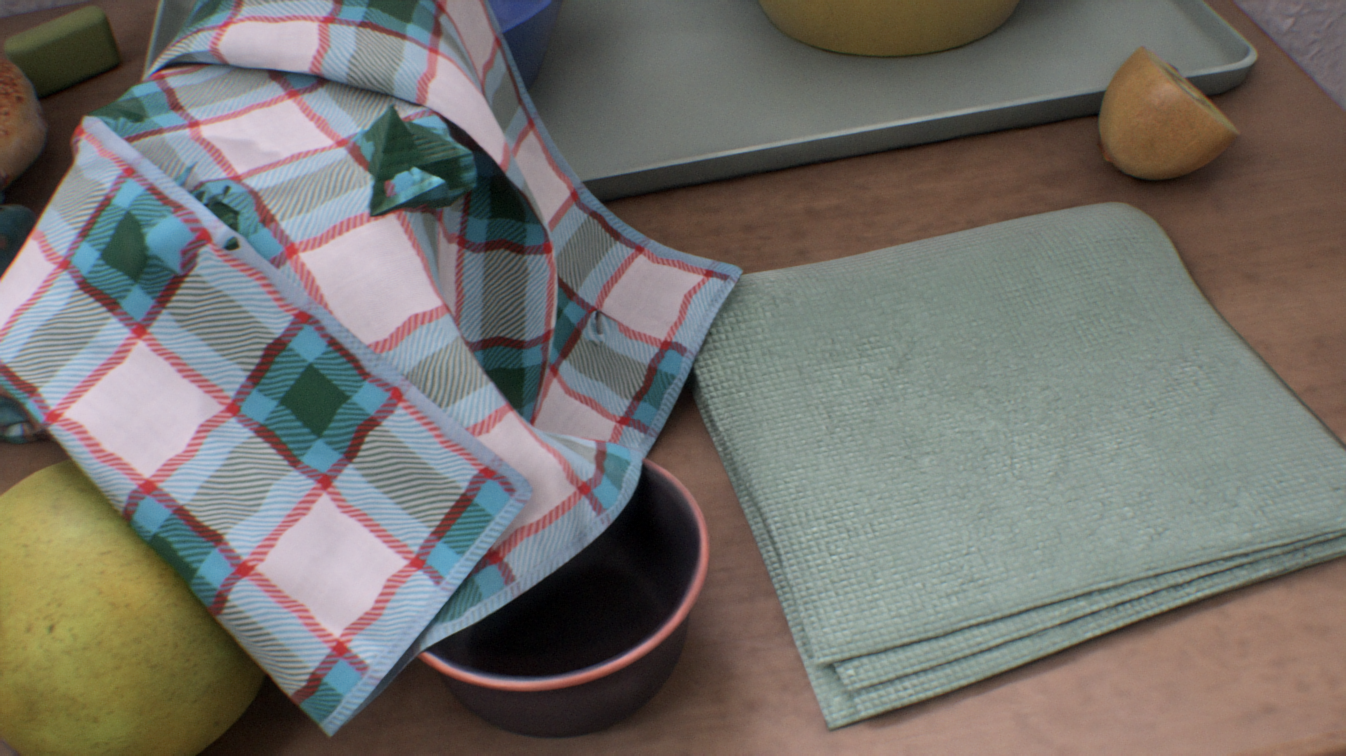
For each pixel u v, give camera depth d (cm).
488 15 37.0
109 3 62.9
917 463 35.3
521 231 33.6
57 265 28.4
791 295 39.0
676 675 31.9
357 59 31.1
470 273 33.8
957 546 33.0
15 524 27.5
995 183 45.5
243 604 27.0
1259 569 32.2
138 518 26.8
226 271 27.8
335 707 27.3
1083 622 31.5
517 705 28.6
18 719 27.1
